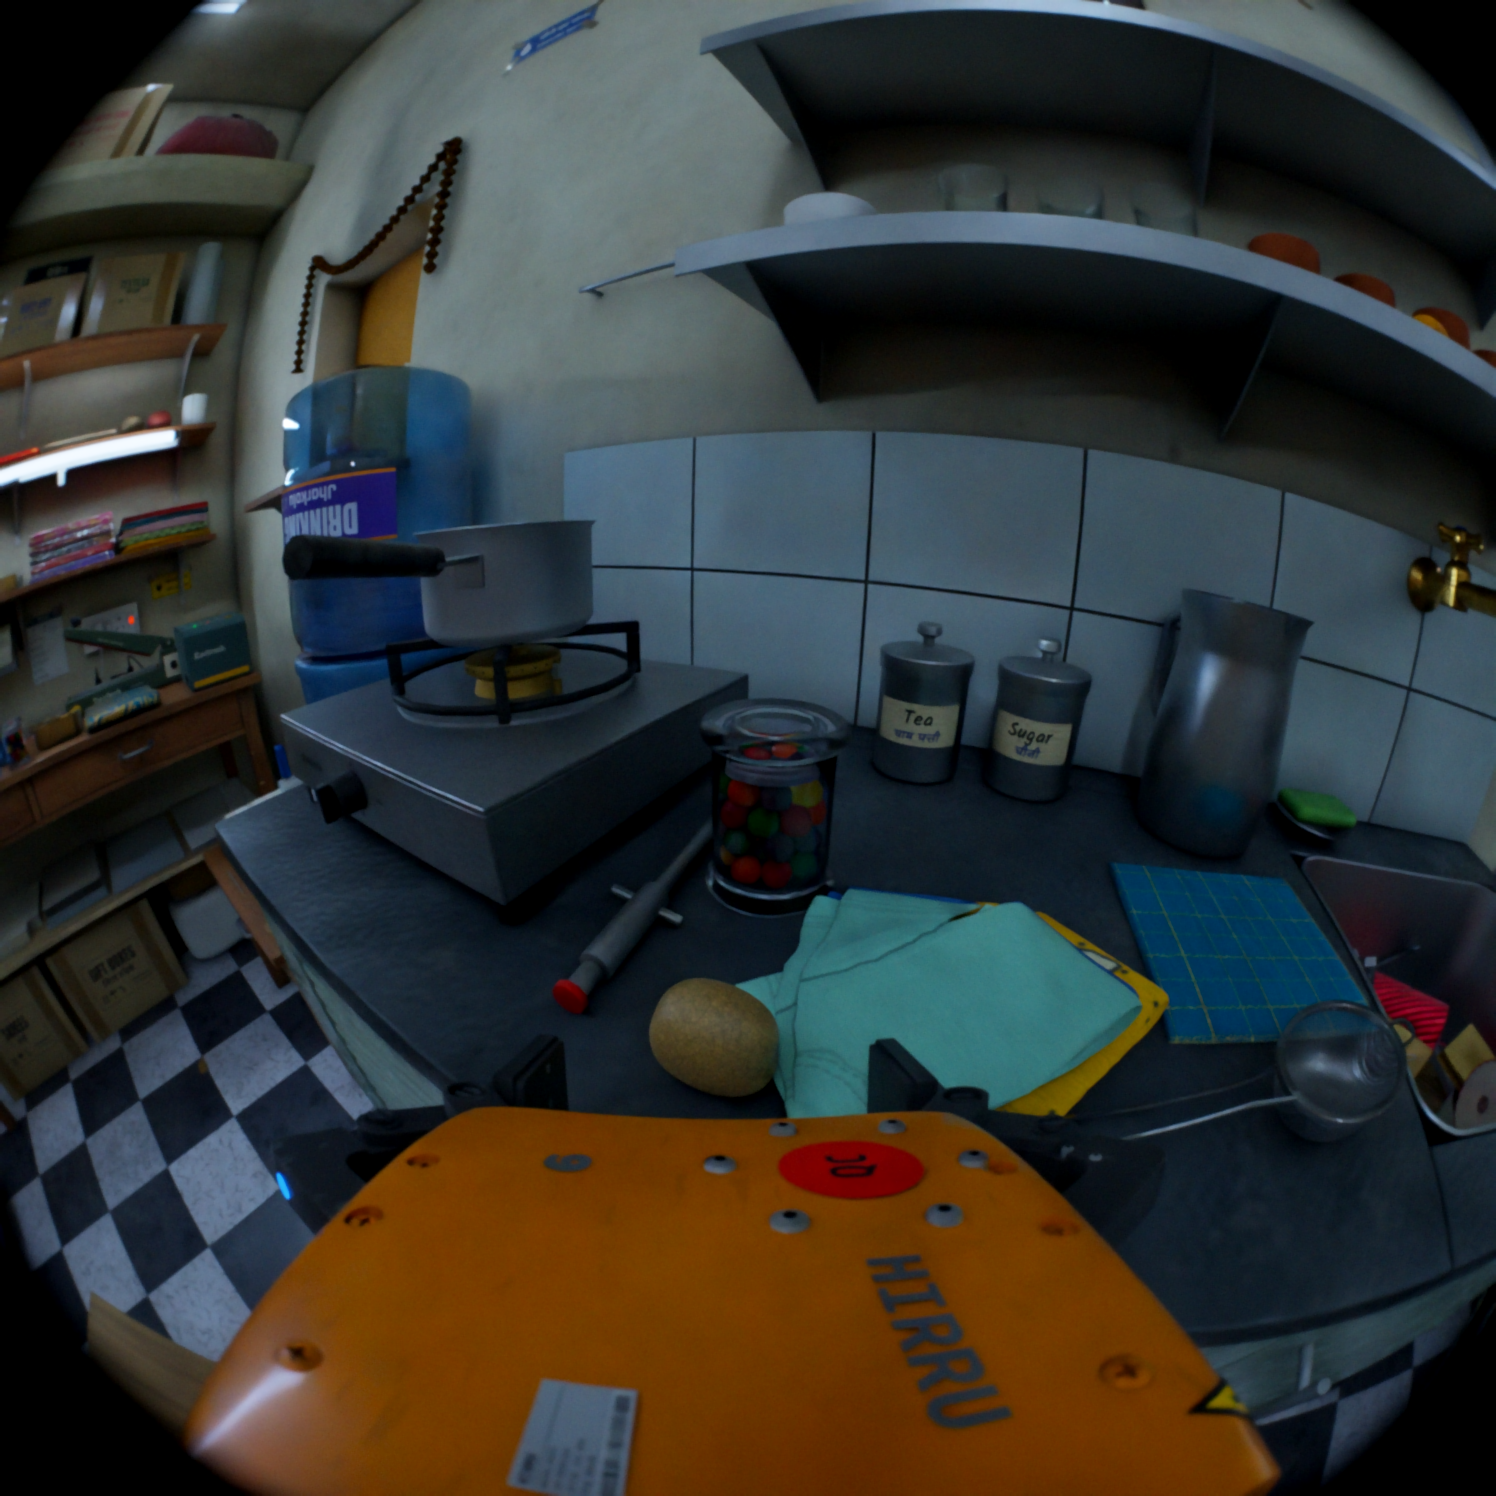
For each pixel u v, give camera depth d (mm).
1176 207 287
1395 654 329
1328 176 156
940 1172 63
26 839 595
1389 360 182
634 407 588
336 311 832
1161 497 406
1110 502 428
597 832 328
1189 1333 76
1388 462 281
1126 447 409
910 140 360
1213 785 333
